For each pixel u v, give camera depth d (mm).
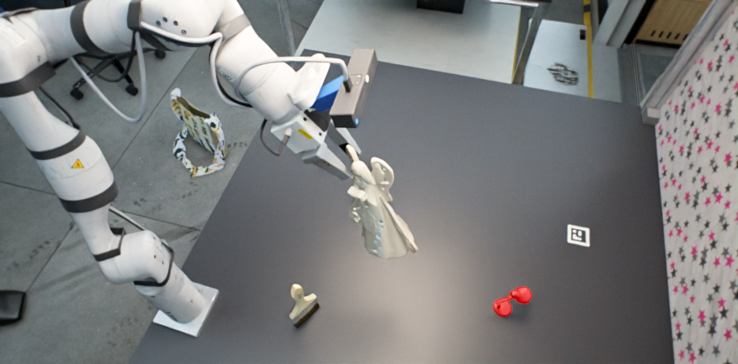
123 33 541
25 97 629
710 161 1041
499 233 1202
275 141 1424
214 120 2213
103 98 677
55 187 725
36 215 2310
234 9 556
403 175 1325
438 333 1060
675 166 1200
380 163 671
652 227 1189
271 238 1227
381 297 1118
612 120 1406
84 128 2648
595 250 1160
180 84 2823
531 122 1417
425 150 1374
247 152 1404
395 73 1575
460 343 1045
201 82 2823
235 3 554
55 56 664
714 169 1018
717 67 1104
